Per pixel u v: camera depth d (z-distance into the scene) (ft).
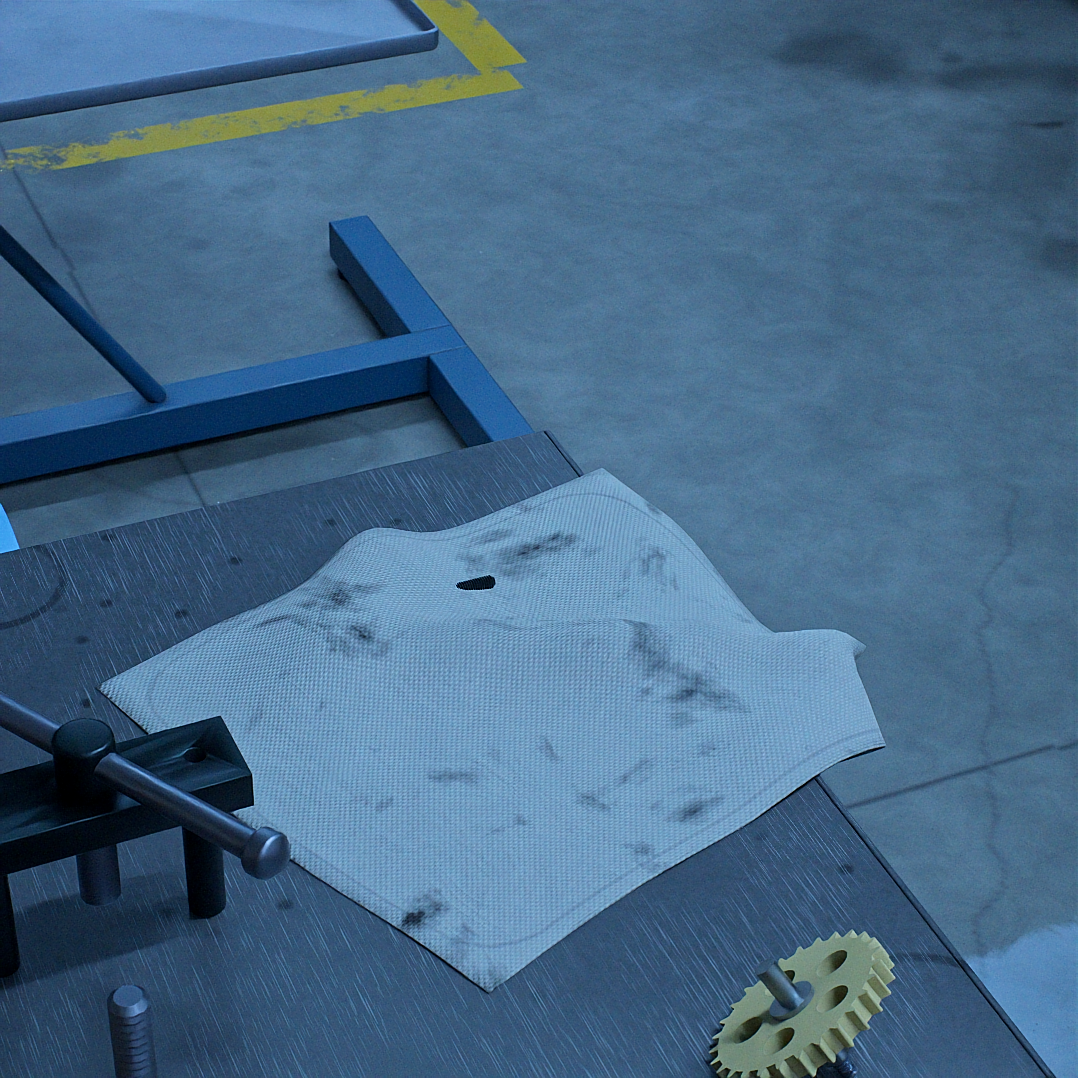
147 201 10.146
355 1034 2.582
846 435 8.844
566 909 2.734
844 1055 2.524
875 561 8.230
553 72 11.219
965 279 9.772
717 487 8.561
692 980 2.655
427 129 10.728
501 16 11.703
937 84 11.208
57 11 7.728
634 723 2.984
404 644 3.033
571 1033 2.589
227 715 2.980
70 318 8.219
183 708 2.995
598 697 3.007
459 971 2.656
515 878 2.770
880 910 2.748
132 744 2.611
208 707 2.993
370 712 2.983
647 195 10.281
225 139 10.606
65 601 3.170
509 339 9.327
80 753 2.498
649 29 11.621
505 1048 2.570
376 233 9.555
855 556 8.251
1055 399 9.070
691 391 9.059
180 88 7.280
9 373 9.057
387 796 2.870
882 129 10.827
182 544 3.276
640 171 10.454
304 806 2.858
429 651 3.030
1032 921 6.873
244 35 7.612
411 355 8.837
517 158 10.526
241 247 9.852
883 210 10.222
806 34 11.615
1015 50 11.525
